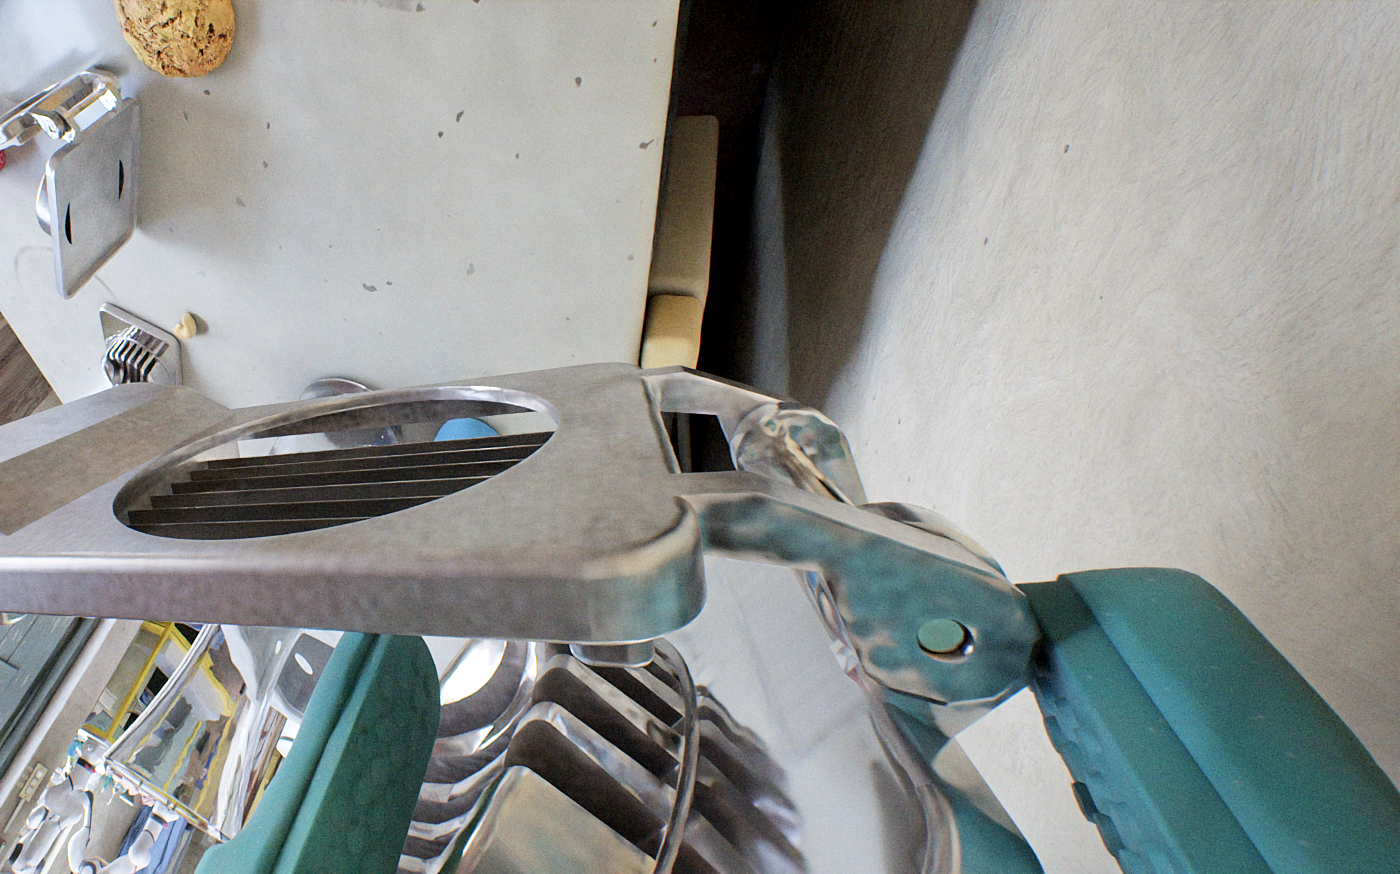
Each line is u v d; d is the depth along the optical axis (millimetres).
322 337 473
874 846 52
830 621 61
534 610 54
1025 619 50
